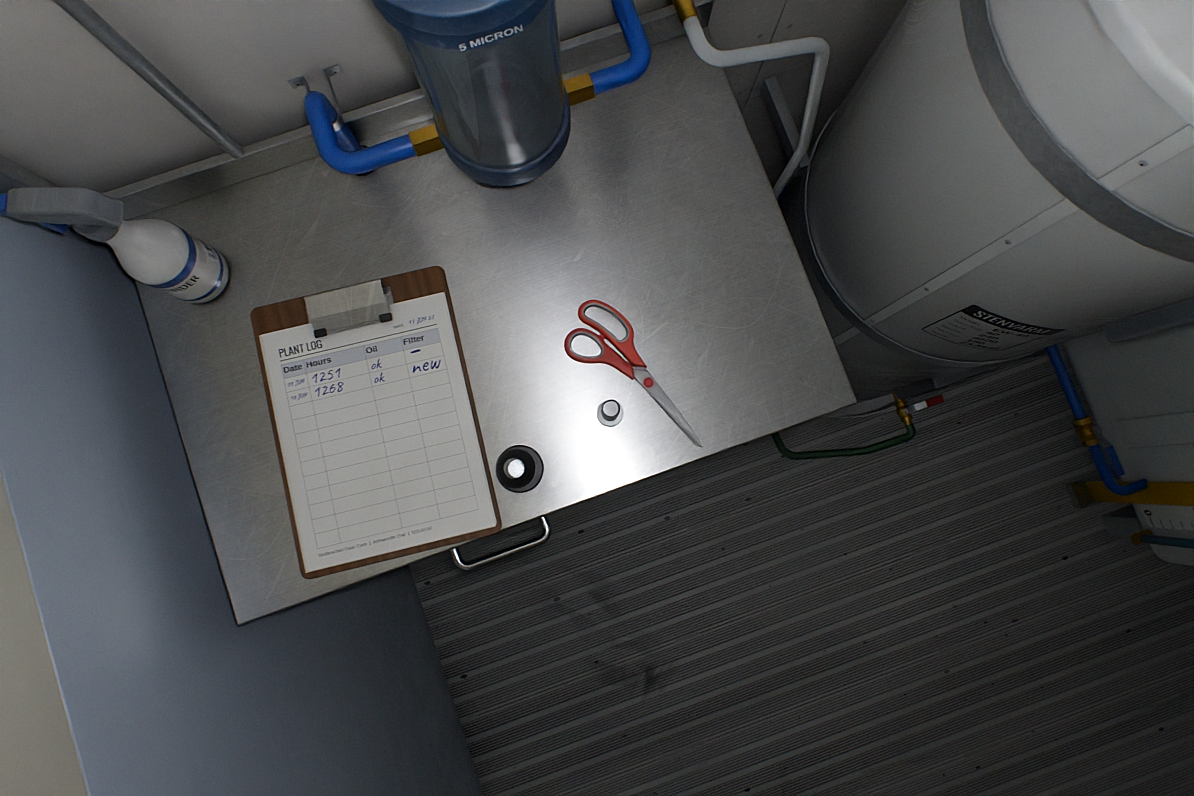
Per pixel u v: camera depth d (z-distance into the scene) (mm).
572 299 854
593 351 847
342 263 857
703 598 1678
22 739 555
